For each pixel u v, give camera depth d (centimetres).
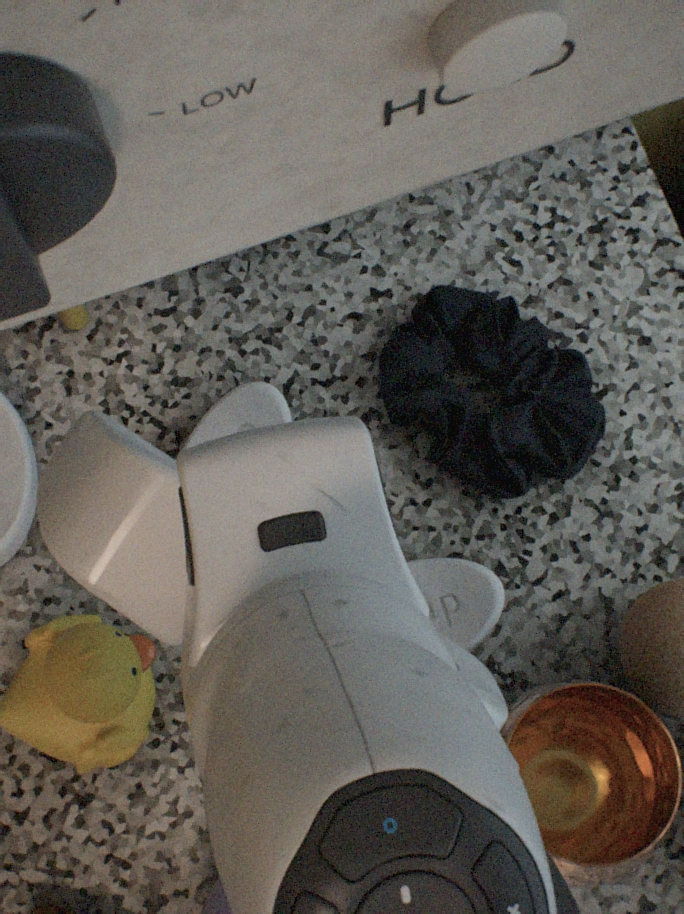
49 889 77.7
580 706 77.8
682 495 82.7
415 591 51.8
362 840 38.8
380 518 51.6
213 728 48.2
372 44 28.6
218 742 45.2
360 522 51.5
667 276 85.8
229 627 50.3
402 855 38.8
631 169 87.4
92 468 56.8
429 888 38.9
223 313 85.3
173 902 77.6
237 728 44.2
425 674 44.1
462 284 85.7
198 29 26.1
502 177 87.3
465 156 34.5
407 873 38.8
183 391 84.2
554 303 85.4
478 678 63.1
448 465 81.4
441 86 30.9
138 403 84.0
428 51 29.5
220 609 50.9
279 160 31.5
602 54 32.3
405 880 38.8
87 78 26.3
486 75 29.2
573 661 80.5
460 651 65.8
